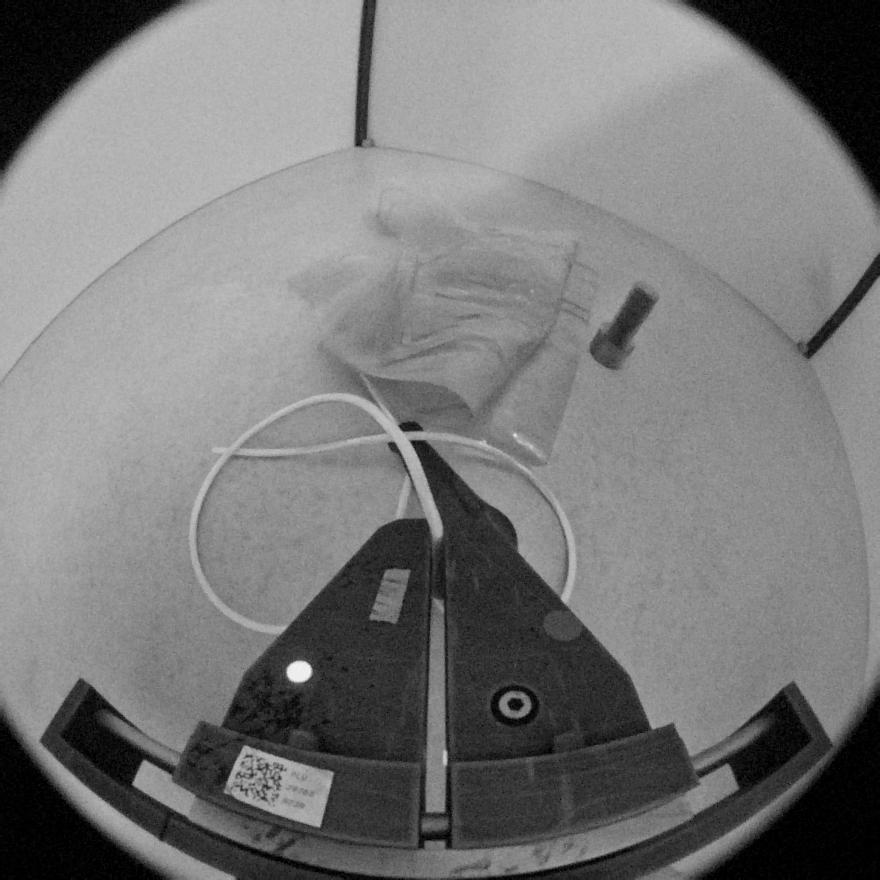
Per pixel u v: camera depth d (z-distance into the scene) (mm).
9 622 69
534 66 283
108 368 172
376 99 417
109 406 157
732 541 160
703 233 378
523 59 278
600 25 172
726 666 118
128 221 232
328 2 180
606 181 406
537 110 352
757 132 178
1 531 93
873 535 157
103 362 175
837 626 120
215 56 156
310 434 166
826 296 277
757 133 179
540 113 355
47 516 113
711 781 77
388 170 409
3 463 115
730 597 140
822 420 270
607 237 368
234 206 318
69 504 121
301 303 217
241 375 180
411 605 67
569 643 55
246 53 184
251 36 164
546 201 407
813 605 134
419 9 228
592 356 222
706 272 409
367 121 463
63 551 107
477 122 410
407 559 82
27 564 93
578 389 204
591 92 285
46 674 67
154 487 139
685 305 307
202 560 126
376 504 152
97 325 195
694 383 231
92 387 163
